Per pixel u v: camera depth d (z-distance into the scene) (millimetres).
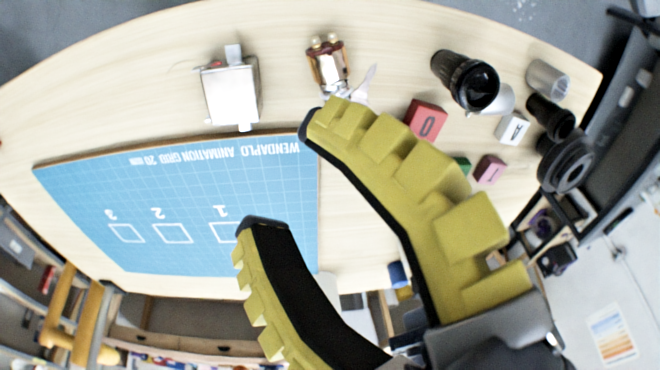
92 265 409
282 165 255
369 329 1568
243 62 166
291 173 265
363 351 57
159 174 238
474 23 169
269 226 93
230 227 322
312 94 214
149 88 178
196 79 184
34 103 138
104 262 399
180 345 1320
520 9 724
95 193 240
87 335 418
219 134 226
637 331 712
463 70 148
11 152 161
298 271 83
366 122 63
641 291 780
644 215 850
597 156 1214
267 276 74
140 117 196
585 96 225
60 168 197
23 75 110
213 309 2103
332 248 415
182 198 271
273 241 87
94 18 541
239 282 81
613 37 705
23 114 138
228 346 1381
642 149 851
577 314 1405
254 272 77
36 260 939
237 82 168
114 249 341
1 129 132
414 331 232
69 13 470
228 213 300
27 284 837
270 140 231
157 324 1874
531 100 223
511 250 2541
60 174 204
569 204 1676
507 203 396
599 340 1063
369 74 204
